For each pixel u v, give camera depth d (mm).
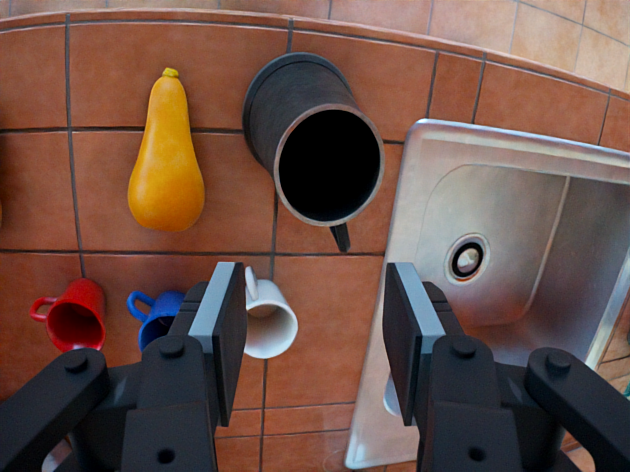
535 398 74
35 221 386
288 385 536
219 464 575
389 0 1219
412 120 426
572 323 693
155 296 448
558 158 479
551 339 736
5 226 380
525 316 797
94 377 72
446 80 416
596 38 1390
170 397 69
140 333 401
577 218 683
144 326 398
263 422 557
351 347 531
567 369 73
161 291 447
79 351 76
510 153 462
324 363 533
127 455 51
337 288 490
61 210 389
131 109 367
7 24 307
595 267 645
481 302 767
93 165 379
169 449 53
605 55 1427
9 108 337
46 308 426
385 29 422
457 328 98
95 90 352
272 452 583
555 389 70
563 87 444
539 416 74
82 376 72
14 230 384
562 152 475
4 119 340
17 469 53
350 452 611
